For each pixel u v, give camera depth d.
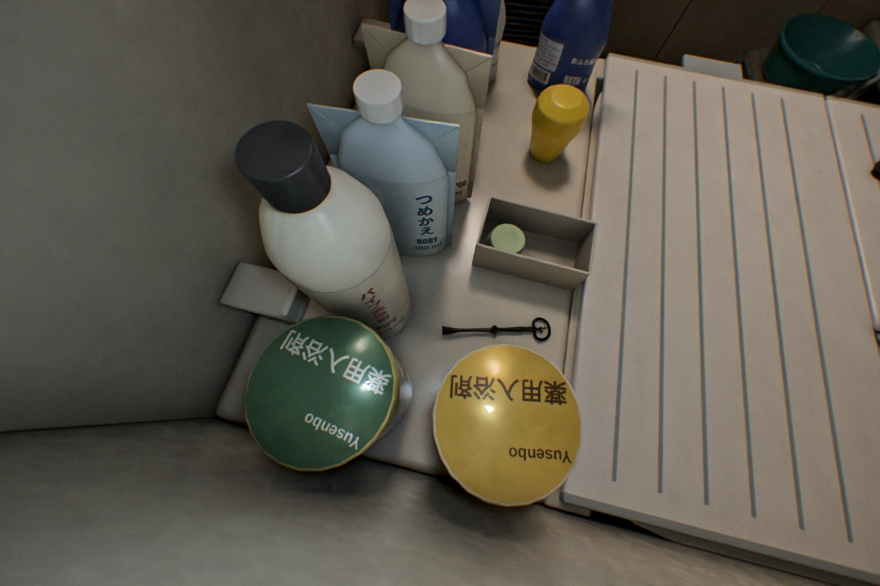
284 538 0.147
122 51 0.196
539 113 0.394
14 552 0.100
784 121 0.488
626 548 0.260
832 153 0.471
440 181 0.278
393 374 0.215
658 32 1.176
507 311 0.389
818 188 0.449
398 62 0.274
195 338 0.302
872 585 0.309
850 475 0.328
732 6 1.064
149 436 0.239
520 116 0.494
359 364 0.216
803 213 0.434
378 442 0.336
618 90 0.500
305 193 0.151
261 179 0.137
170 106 0.231
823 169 0.460
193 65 0.241
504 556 0.187
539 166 0.463
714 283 0.395
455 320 0.383
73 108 0.180
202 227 0.282
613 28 1.197
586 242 0.383
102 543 0.114
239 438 0.295
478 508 0.267
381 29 0.263
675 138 0.471
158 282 0.253
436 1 0.242
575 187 0.453
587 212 0.440
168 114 0.231
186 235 0.268
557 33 0.433
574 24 0.418
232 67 0.274
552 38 0.440
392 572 0.142
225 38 0.261
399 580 0.137
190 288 0.284
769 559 0.313
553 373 0.218
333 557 0.142
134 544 0.118
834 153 0.471
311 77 0.383
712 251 0.410
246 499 0.177
